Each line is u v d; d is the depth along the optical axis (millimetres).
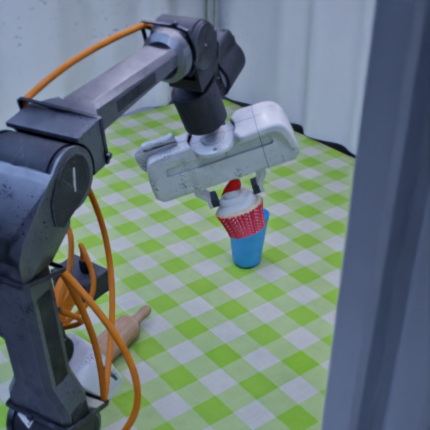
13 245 597
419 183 139
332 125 1670
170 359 1050
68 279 641
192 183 931
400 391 154
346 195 1467
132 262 1268
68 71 1703
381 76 129
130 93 685
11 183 592
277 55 1733
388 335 161
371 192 141
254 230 974
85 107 633
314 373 1020
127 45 1775
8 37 1585
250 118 883
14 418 746
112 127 1784
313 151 1649
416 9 118
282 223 1376
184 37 751
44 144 598
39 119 626
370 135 136
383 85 129
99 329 1111
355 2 1502
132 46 1790
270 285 1203
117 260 1274
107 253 787
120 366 1038
